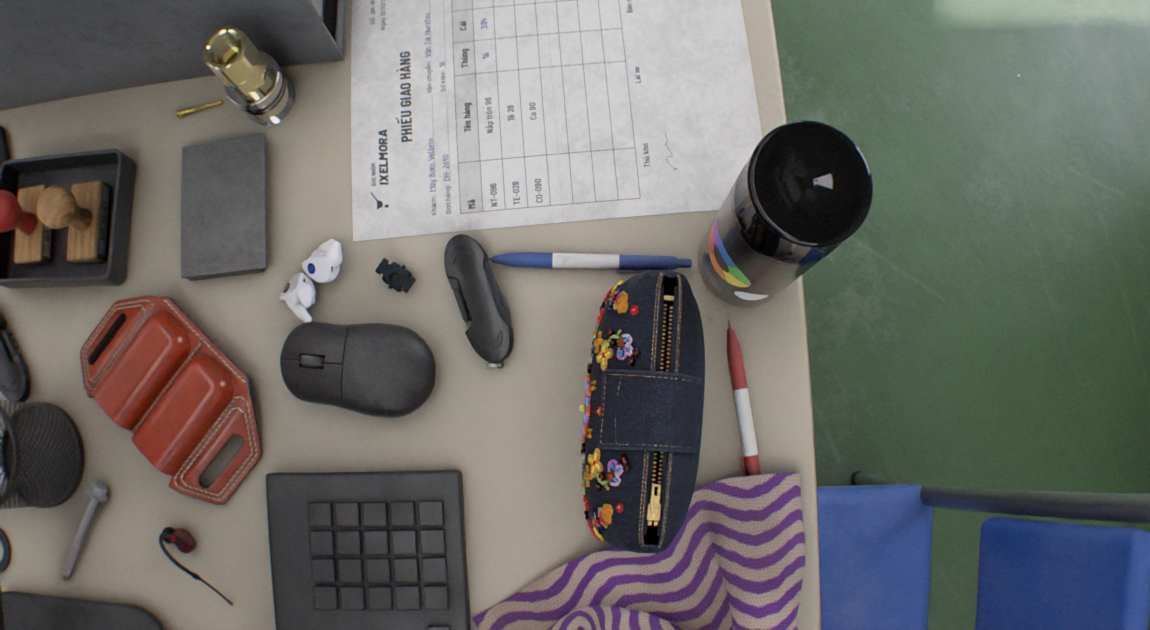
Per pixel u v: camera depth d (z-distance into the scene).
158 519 0.590
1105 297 1.366
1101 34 1.445
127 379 0.574
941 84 1.423
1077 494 0.621
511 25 0.647
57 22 0.515
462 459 0.598
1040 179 1.398
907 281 1.369
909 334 1.356
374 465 0.598
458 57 0.643
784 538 0.562
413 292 0.616
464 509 0.593
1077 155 1.405
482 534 0.591
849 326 1.358
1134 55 1.439
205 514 0.591
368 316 0.613
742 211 0.448
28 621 0.562
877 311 1.362
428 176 0.628
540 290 0.616
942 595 1.291
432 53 0.643
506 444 0.600
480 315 0.598
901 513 0.857
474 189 0.627
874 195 1.391
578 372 0.608
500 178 0.628
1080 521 1.306
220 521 0.590
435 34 0.646
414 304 0.615
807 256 0.443
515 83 0.639
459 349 0.610
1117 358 1.349
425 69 0.641
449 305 0.615
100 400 0.571
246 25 0.568
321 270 0.598
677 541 0.587
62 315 0.613
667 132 0.633
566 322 0.613
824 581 0.847
